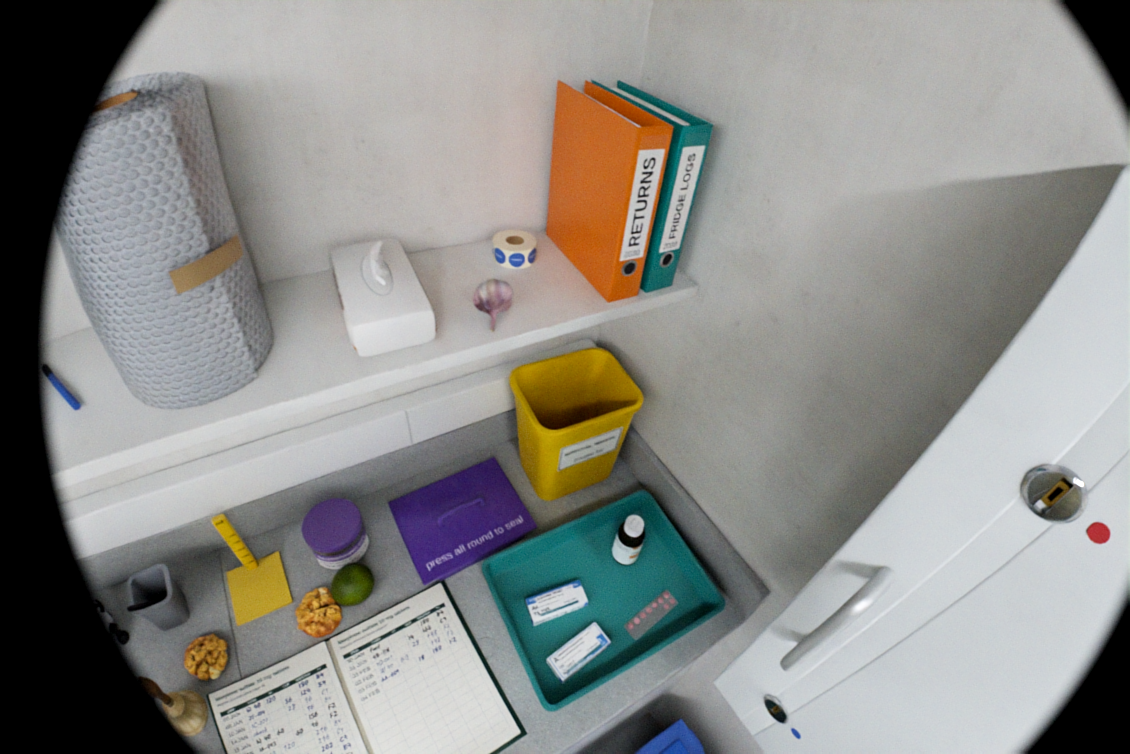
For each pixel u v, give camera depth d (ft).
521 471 3.625
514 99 2.310
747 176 2.215
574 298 2.395
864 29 1.595
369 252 2.119
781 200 2.102
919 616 0.976
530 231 2.835
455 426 3.268
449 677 2.513
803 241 2.069
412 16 1.849
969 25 1.321
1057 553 0.712
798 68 1.852
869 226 1.808
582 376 3.559
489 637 2.742
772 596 2.862
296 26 1.644
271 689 2.279
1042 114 1.239
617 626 2.885
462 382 3.174
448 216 2.494
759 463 2.662
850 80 1.698
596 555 3.209
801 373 2.267
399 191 2.273
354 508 2.885
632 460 3.692
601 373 3.552
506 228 2.733
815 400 2.241
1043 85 1.209
